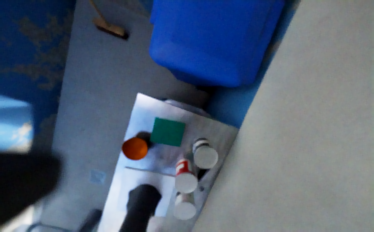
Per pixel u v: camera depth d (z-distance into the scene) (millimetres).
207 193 649
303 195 267
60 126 1342
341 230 202
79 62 1219
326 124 271
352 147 222
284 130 363
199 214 687
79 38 1174
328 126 266
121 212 634
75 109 1315
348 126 236
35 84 1024
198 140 547
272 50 556
